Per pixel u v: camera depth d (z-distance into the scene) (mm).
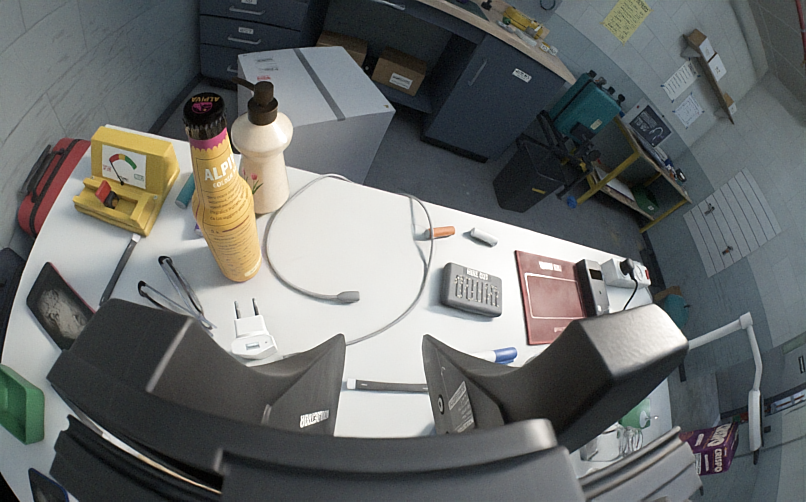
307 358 78
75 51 356
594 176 2283
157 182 261
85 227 202
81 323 150
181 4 833
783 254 1066
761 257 1312
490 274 439
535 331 408
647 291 649
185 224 282
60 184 365
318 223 366
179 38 963
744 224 1550
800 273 841
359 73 1127
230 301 267
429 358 112
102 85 562
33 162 309
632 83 1838
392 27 1674
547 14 1496
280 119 259
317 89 967
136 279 220
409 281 377
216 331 243
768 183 1299
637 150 1799
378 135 1160
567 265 527
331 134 974
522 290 443
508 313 413
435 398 100
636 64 1681
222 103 127
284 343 271
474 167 1958
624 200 2393
